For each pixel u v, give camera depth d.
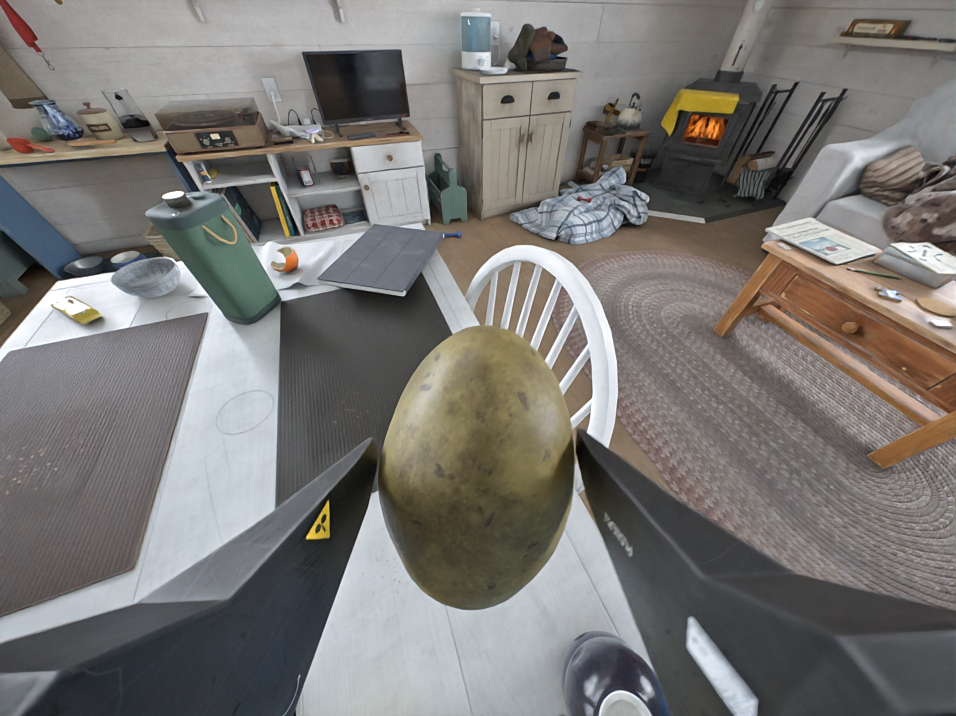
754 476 1.178
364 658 0.299
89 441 0.439
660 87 2.840
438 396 0.097
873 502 1.120
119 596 0.327
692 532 0.065
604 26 2.367
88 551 0.351
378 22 1.922
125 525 0.369
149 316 0.616
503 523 0.086
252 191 2.221
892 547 1.027
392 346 0.569
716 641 0.054
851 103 2.361
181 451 0.433
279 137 1.850
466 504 0.085
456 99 2.332
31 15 1.489
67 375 0.514
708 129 2.910
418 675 0.292
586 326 0.448
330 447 0.438
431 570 0.092
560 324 1.726
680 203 2.797
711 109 2.473
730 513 1.089
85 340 0.567
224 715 0.055
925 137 1.853
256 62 1.849
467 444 0.087
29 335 0.576
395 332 0.593
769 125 2.835
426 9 1.961
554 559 0.355
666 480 1.165
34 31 1.520
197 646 0.050
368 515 0.382
